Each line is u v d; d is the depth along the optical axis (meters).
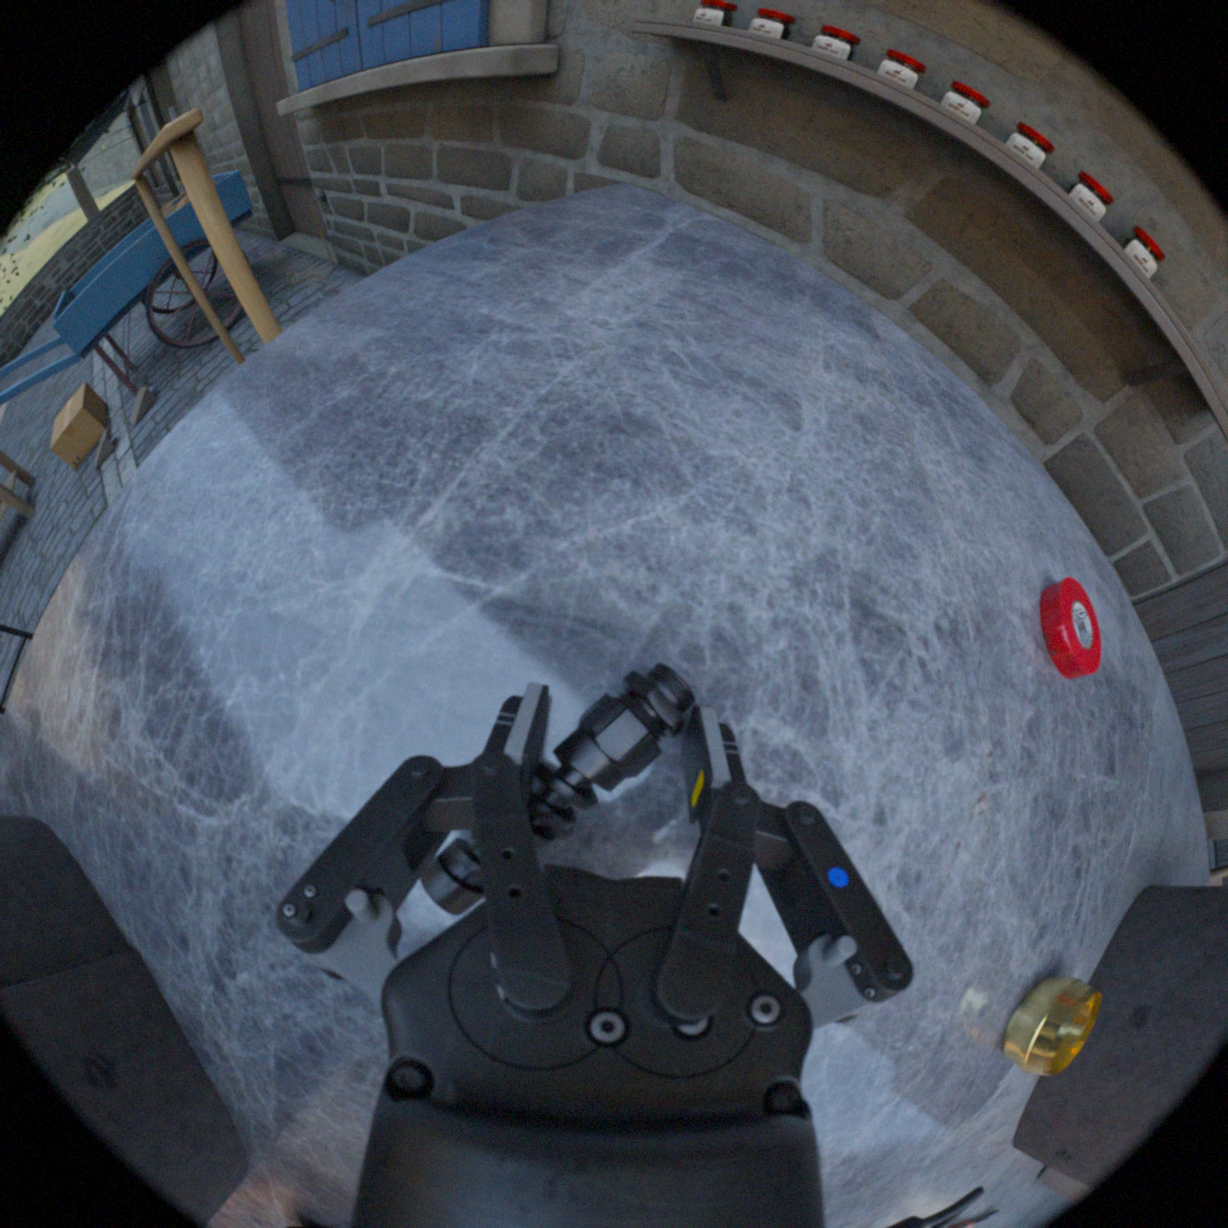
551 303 0.224
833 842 0.096
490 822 0.085
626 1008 0.058
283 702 0.145
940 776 0.171
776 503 0.198
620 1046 0.052
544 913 0.069
